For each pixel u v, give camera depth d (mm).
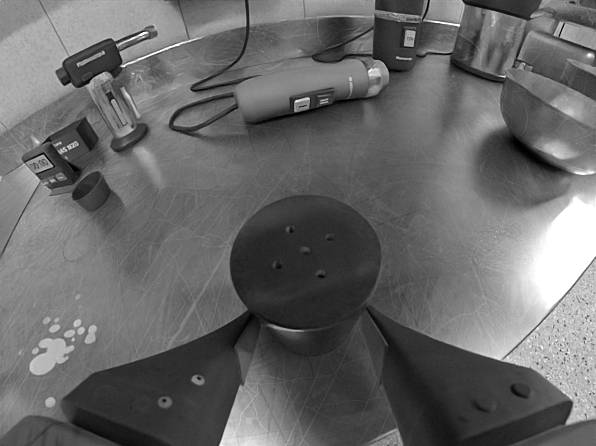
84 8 239
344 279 66
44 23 221
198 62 394
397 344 65
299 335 64
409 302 134
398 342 65
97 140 326
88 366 114
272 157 230
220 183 213
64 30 247
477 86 350
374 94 288
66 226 202
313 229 77
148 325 135
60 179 236
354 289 64
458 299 129
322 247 72
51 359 113
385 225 171
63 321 134
